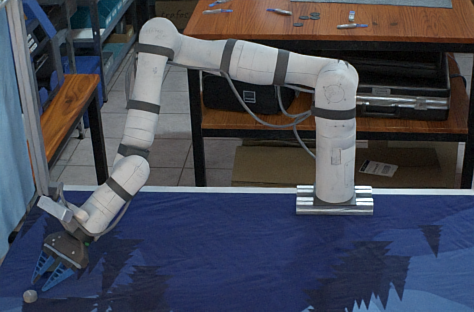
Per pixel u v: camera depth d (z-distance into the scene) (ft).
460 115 10.139
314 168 10.519
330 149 6.075
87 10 15.081
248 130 10.197
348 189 6.274
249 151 10.795
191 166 12.946
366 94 9.988
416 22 9.706
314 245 6.017
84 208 5.722
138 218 6.444
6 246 6.092
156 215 6.472
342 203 6.284
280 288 5.588
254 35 9.537
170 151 13.417
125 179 5.778
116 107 15.020
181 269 5.830
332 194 6.263
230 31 9.635
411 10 10.107
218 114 10.435
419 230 6.117
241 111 10.483
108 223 5.797
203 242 6.116
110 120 14.548
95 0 14.263
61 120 8.781
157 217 6.445
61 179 12.762
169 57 5.972
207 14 10.226
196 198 6.672
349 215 6.348
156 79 5.941
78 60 14.547
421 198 6.514
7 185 6.211
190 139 13.774
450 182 11.906
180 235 6.211
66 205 5.519
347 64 5.951
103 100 15.207
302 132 10.121
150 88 5.932
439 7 10.165
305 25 9.719
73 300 5.556
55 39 9.246
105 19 15.133
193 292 5.591
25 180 6.642
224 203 6.586
